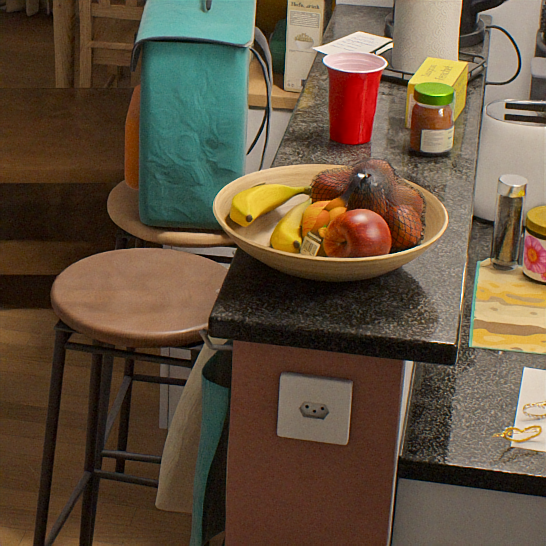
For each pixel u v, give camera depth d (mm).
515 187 2437
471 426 2082
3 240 4367
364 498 2029
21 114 4444
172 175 2931
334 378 1976
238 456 2057
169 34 2838
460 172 2340
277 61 3330
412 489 2044
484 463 2002
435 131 2376
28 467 3647
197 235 2970
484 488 1999
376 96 2427
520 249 2564
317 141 2458
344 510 2043
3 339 4200
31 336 4213
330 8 3211
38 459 3677
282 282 2025
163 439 3747
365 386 1970
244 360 2004
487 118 2626
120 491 3554
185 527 3426
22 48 6374
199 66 2850
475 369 2217
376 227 1949
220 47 2833
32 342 4184
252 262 2078
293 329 1920
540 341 2285
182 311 2696
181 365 2662
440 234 1981
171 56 2851
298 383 1984
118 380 3999
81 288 2777
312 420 1998
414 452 2028
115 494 3544
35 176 4093
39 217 4502
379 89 2666
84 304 2721
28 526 3438
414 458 2016
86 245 4332
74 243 4344
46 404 3899
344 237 1960
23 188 4689
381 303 1969
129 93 4587
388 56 2790
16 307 4364
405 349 1888
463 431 2071
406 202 2057
